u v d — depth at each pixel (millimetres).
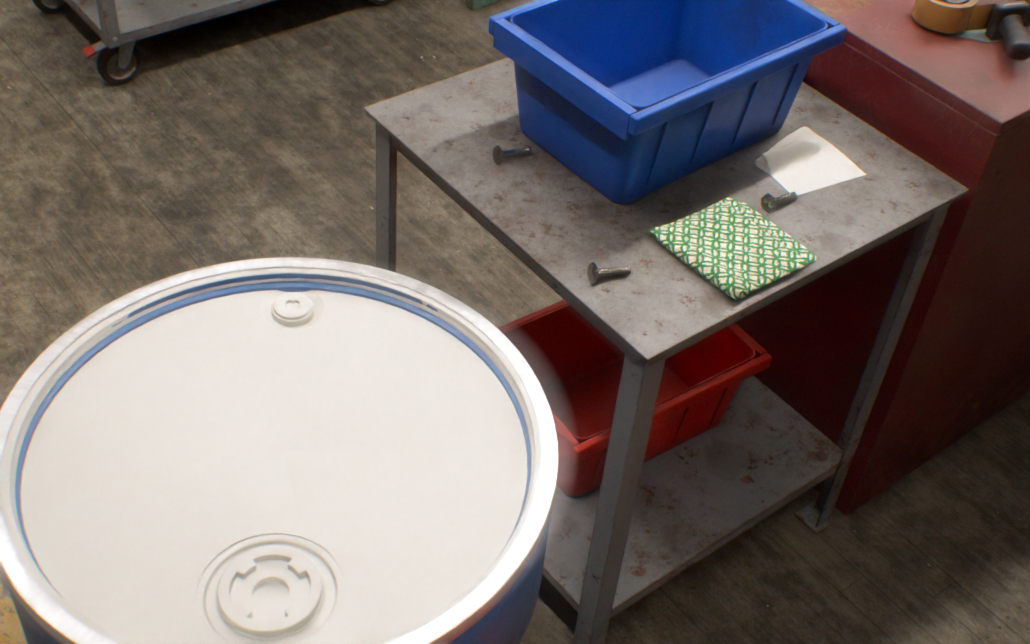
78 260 3049
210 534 1316
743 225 1920
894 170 2083
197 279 1569
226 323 1542
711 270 1831
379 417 1451
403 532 1337
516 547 1309
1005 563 2603
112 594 1255
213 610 1260
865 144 2132
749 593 2500
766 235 1907
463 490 1384
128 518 1323
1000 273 2384
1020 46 2078
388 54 3815
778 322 2593
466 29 3954
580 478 2329
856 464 2569
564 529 2328
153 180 3292
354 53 3805
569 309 2480
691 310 1797
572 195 1968
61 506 1327
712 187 2011
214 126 3484
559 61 1871
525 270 3149
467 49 3870
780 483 2448
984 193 2111
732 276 1820
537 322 2444
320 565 1309
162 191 3263
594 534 2058
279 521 1335
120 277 3017
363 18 3954
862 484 2601
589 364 2609
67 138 3393
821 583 2531
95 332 1489
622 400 1837
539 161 2026
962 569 2583
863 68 2166
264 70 3701
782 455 2501
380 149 2138
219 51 3756
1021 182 2185
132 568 1279
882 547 2608
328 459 1401
